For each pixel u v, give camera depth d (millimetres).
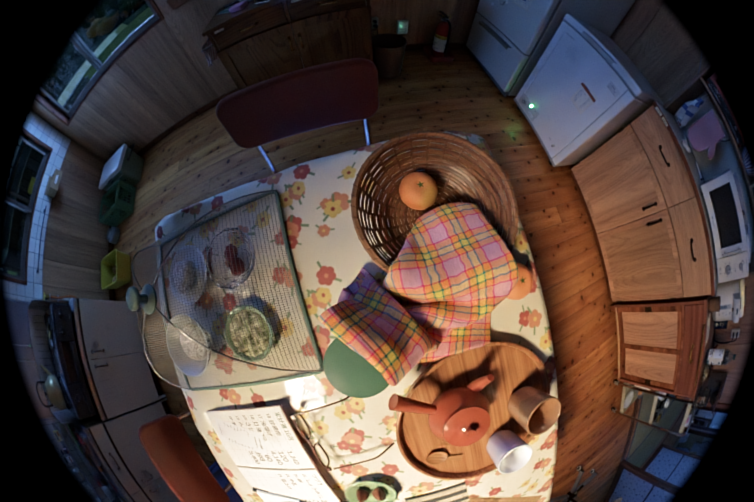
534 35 689
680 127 331
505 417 329
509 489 298
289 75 344
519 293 331
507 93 1230
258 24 616
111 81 440
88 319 514
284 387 347
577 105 757
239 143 462
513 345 337
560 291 1065
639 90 354
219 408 332
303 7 613
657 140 433
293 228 392
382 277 379
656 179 522
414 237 335
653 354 620
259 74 918
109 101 555
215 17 524
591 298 1055
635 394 827
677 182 392
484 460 313
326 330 365
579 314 1041
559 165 1122
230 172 1171
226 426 314
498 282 283
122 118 777
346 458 324
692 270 367
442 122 1219
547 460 308
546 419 265
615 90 484
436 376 345
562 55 656
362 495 282
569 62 644
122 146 926
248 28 591
